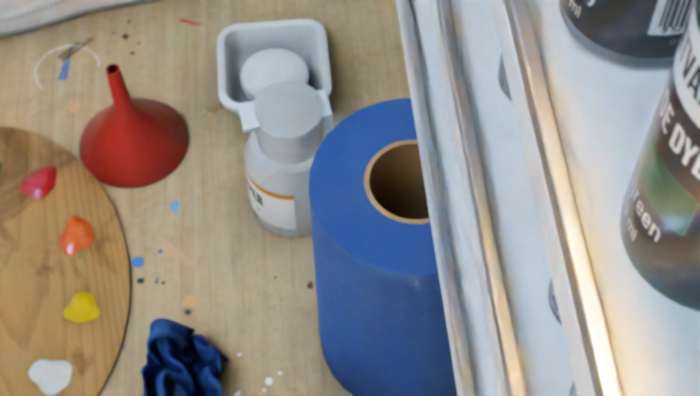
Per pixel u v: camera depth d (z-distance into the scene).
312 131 0.764
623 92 0.303
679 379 0.256
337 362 0.757
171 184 0.881
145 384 0.759
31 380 0.784
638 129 0.296
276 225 0.839
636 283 0.270
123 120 0.860
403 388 0.737
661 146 0.237
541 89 0.294
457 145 0.440
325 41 0.923
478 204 0.405
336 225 0.622
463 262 0.527
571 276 0.266
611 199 0.284
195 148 0.900
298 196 0.802
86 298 0.815
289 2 0.989
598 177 0.288
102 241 0.847
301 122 0.762
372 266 0.609
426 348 0.686
